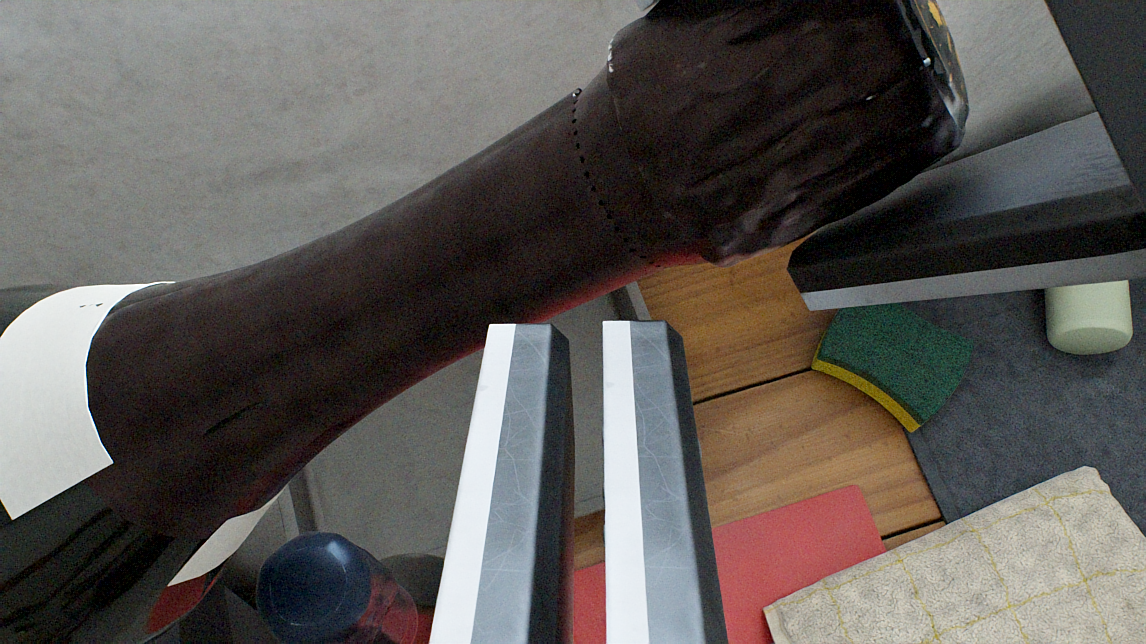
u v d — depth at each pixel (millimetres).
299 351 160
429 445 631
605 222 132
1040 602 563
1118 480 626
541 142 137
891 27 109
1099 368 657
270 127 471
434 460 627
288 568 276
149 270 551
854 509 619
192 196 501
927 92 112
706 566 76
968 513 616
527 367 100
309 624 271
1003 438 636
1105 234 93
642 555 76
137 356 172
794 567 604
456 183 146
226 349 164
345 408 168
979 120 705
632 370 99
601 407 643
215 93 438
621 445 88
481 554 77
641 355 102
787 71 113
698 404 647
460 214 143
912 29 110
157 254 539
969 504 618
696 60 119
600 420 639
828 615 572
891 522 617
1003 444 634
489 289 144
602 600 595
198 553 193
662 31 124
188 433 170
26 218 477
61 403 174
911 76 111
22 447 175
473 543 78
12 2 362
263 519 1054
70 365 176
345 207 553
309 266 160
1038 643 554
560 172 133
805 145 115
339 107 473
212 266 566
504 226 139
